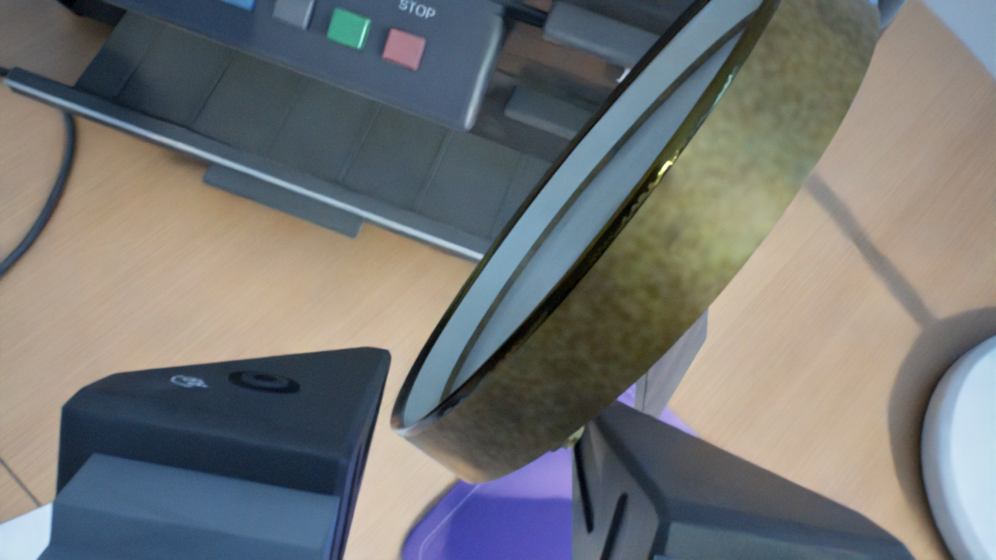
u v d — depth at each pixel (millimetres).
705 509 86
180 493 77
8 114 456
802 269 478
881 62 547
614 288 96
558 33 302
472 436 119
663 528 84
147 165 454
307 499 80
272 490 80
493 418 113
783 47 96
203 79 447
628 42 304
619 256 94
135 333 417
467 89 328
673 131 154
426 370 189
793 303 468
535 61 338
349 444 84
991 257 497
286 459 80
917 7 571
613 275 95
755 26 94
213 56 453
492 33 324
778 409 442
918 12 569
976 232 503
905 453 441
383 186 434
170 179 452
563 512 404
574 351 100
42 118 458
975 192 514
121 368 409
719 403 439
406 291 443
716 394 441
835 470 432
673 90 185
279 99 448
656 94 185
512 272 212
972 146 528
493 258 212
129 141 459
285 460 80
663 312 96
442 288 446
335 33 325
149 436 79
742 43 93
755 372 449
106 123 429
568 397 105
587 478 123
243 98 445
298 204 421
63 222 435
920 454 442
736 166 93
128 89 439
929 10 572
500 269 212
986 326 477
